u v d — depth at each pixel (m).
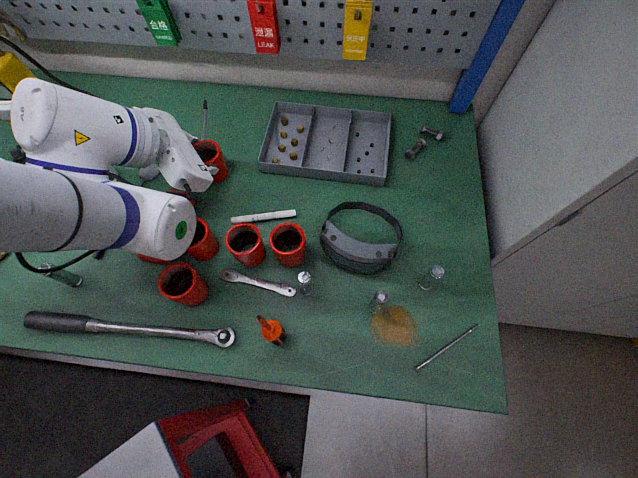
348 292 0.622
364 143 0.776
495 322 0.595
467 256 0.652
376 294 0.538
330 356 0.572
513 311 1.135
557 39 0.586
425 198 0.712
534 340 1.341
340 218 0.692
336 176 0.713
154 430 0.538
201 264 0.650
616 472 1.145
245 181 0.736
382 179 0.696
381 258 0.577
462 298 0.615
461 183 0.728
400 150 0.771
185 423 0.641
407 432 1.203
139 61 0.849
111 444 1.191
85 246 0.353
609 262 0.682
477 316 0.600
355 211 0.699
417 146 0.751
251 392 1.262
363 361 0.568
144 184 0.735
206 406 1.242
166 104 0.844
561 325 1.236
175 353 0.576
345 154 0.735
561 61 0.568
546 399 1.247
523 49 0.698
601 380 1.274
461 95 0.769
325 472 1.153
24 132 0.416
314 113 0.806
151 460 0.520
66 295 0.624
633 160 0.406
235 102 0.845
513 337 1.347
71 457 1.175
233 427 1.022
